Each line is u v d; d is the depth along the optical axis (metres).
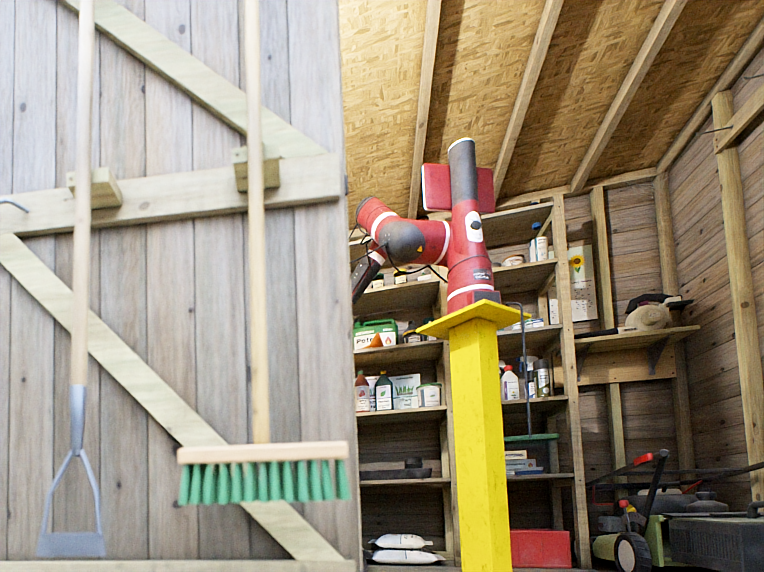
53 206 0.973
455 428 1.436
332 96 0.921
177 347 0.932
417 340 2.279
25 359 0.980
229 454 0.730
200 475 0.764
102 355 0.934
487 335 1.395
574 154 2.154
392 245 1.495
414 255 1.497
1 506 0.965
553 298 2.341
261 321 0.767
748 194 1.740
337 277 0.895
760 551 1.256
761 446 1.701
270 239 0.920
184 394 0.923
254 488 0.745
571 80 1.818
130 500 0.925
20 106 1.025
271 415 0.895
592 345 2.126
